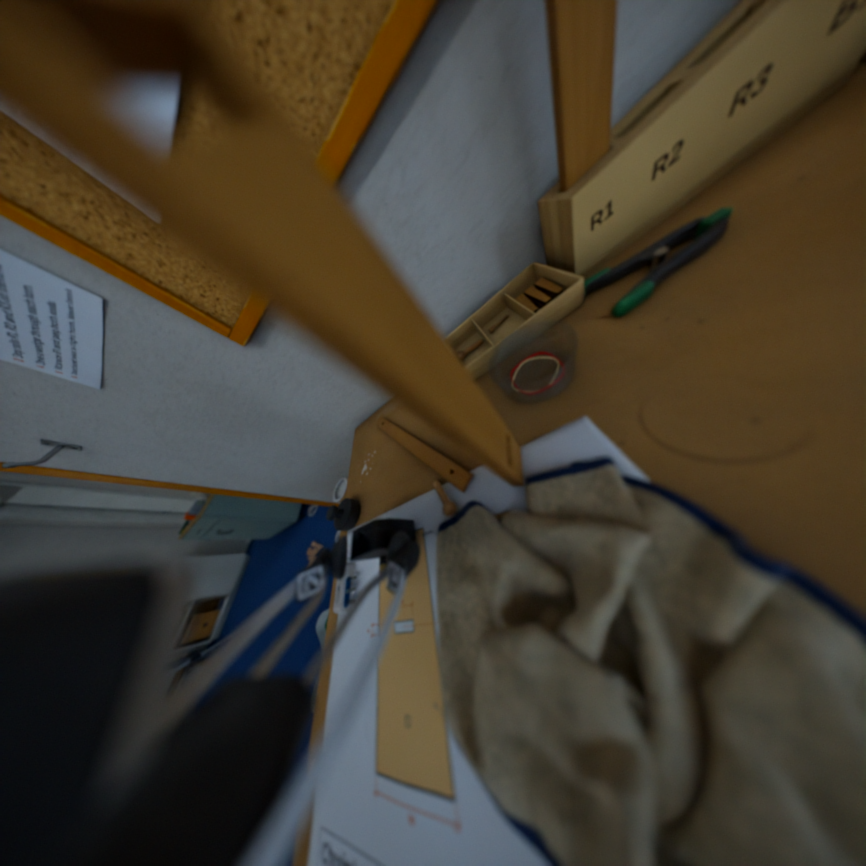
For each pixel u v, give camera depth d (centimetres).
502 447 14.5
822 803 6.6
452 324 35.7
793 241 14.3
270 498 74.0
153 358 30.2
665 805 7.8
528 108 19.6
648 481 13.0
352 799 16.2
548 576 13.2
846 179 13.9
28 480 143.5
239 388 37.1
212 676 9.4
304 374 37.5
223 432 44.7
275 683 7.6
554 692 9.7
